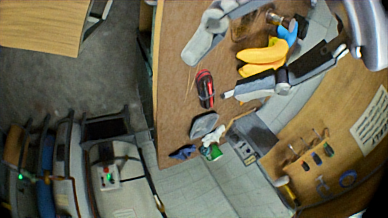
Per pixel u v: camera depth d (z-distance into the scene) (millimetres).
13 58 293
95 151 847
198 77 269
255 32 262
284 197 477
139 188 760
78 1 163
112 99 1201
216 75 305
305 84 430
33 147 825
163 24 170
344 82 213
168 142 440
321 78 340
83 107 1065
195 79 281
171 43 198
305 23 248
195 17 182
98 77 972
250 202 787
